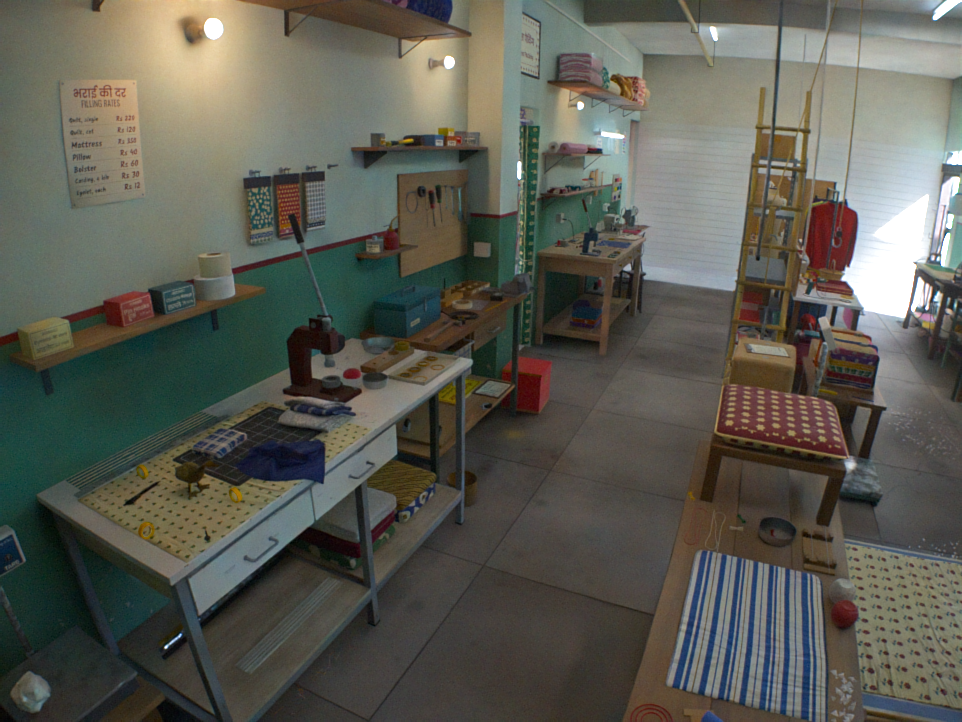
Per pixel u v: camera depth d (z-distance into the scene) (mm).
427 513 2586
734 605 1335
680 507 2968
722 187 8136
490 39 3266
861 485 2946
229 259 1877
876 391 3354
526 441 3648
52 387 1486
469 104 3460
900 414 3997
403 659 2043
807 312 5917
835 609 1238
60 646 1353
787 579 1410
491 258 3742
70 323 1516
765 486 1841
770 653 1179
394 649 2087
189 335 1935
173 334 1871
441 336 2822
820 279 4232
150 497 1507
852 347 3332
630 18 5050
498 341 3953
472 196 3656
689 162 8223
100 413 1653
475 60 3349
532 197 4781
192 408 1997
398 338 2787
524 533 2777
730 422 1697
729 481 1876
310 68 2209
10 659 1404
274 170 2157
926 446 3511
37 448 1466
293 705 1819
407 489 2569
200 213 1882
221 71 1823
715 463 1715
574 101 5351
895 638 1513
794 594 1355
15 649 1420
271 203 2125
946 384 4567
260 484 1599
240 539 1456
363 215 2732
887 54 5670
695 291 7509
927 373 4821
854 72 6808
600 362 4971
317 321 2050
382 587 2407
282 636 1872
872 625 1580
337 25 2289
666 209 8599
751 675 1128
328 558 2249
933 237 6938
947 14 3797
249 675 1703
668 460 3427
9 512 1396
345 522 2208
